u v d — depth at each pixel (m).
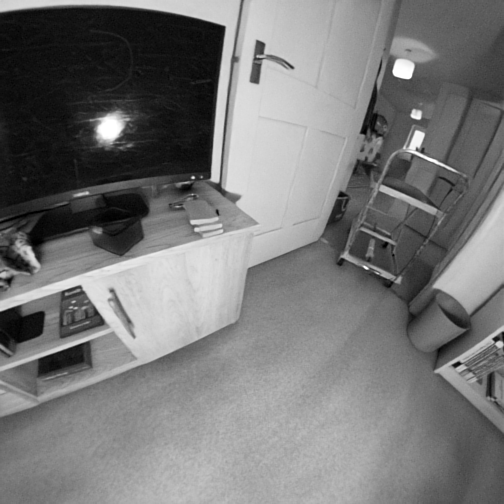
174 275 0.439
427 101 2.837
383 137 5.070
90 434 0.374
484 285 0.658
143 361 0.564
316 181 1.079
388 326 0.936
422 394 0.617
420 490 0.297
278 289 1.064
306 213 1.218
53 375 0.403
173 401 0.544
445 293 0.845
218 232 0.440
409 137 4.778
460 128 1.403
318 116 0.764
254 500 0.328
